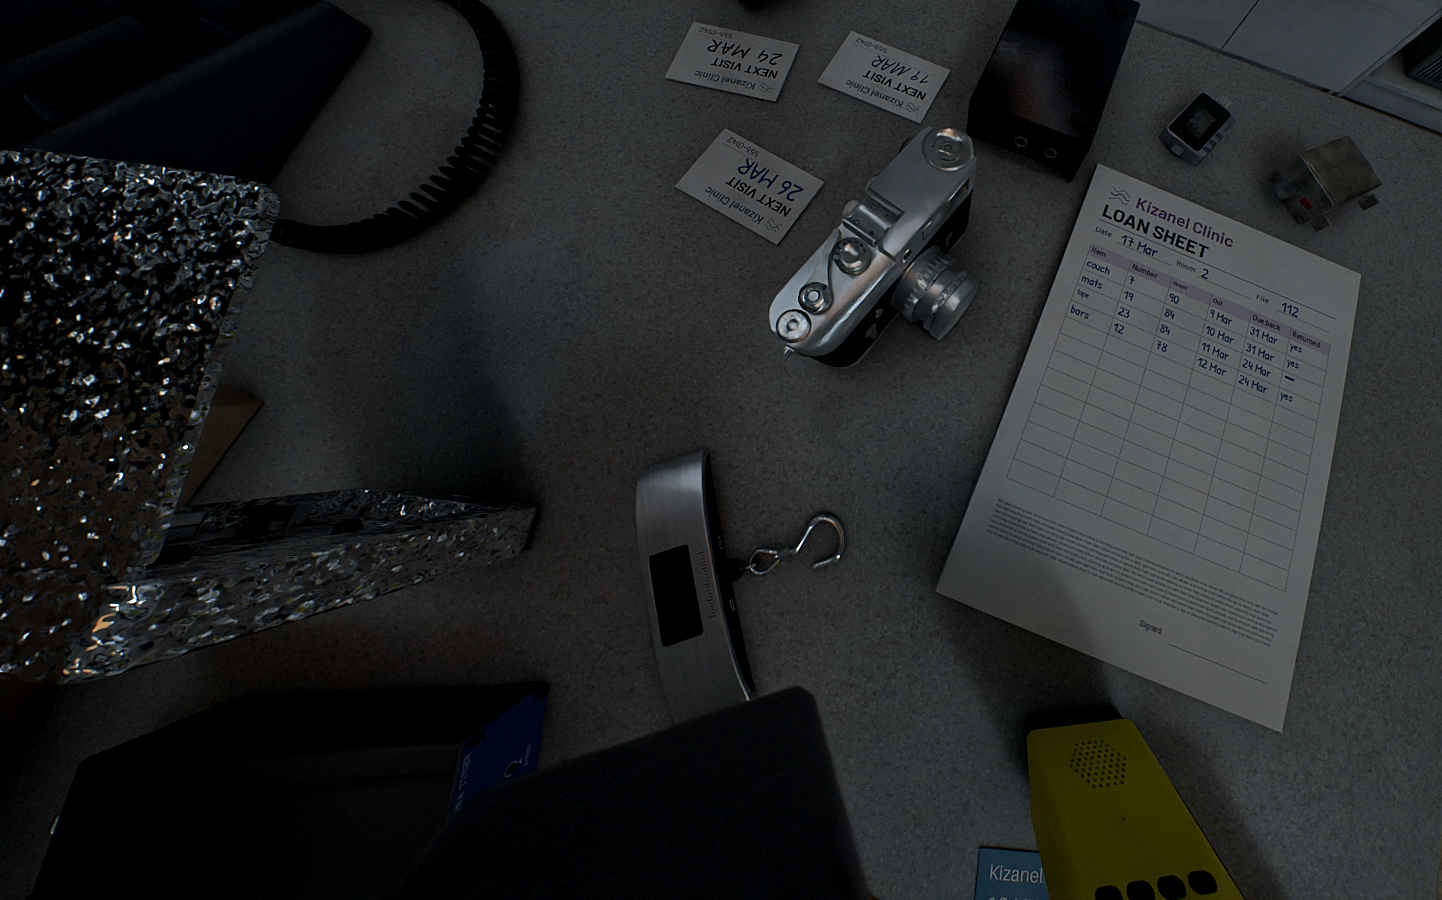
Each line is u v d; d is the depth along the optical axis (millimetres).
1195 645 213
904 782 195
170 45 214
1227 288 263
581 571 207
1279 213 288
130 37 214
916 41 301
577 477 217
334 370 220
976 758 200
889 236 180
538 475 216
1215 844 198
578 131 265
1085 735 186
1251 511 231
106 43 209
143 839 143
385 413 217
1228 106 298
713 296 246
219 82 218
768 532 218
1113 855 134
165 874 141
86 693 179
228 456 206
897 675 206
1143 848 135
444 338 229
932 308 206
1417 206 299
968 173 192
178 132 209
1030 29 256
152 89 200
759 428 230
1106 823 145
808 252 256
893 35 301
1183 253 267
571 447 220
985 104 240
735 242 255
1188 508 229
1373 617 228
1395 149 311
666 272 247
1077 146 255
